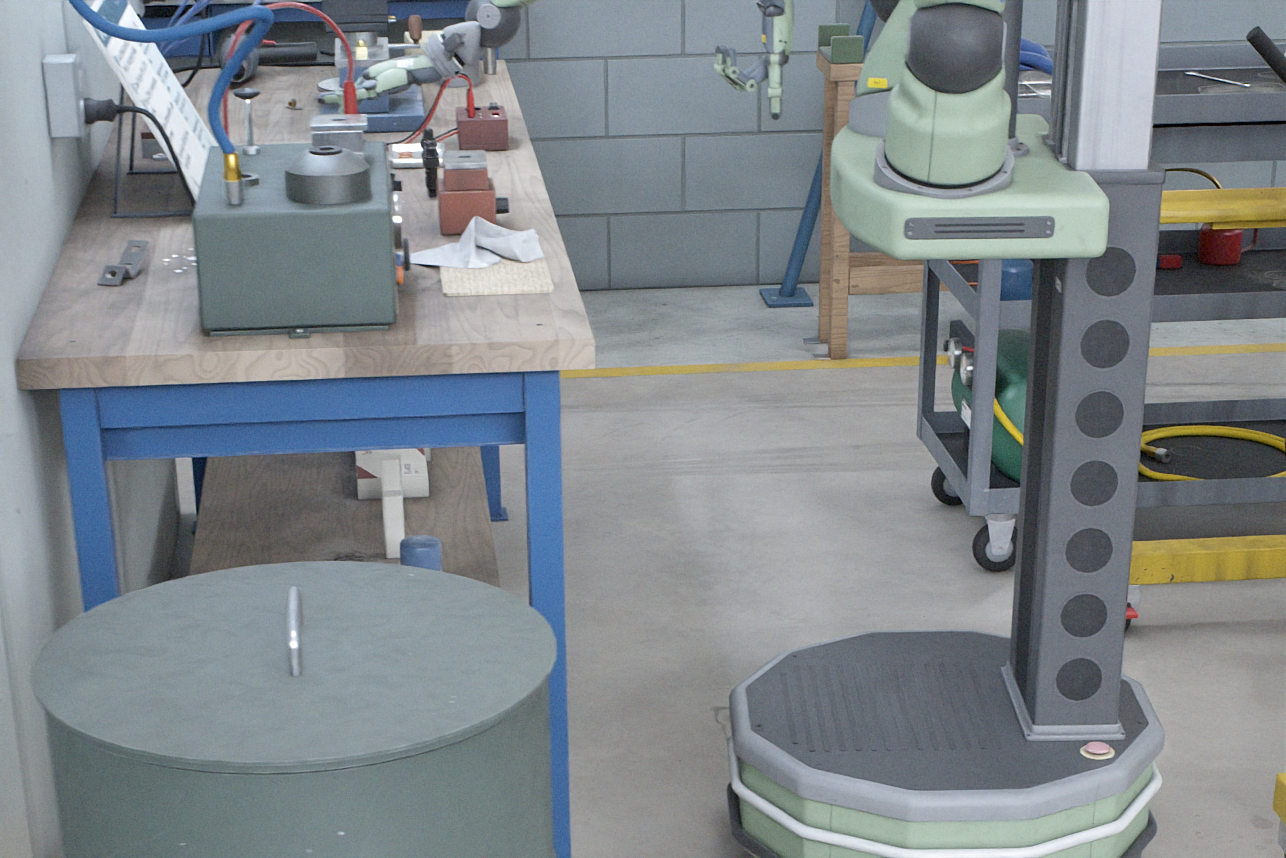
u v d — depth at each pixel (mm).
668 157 6672
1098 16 3125
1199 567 4533
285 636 2323
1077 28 3172
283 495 4646
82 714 2172
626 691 4375
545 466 3202
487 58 4696
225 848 2137
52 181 3460
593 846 3844
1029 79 4765
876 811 3422
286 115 4367
